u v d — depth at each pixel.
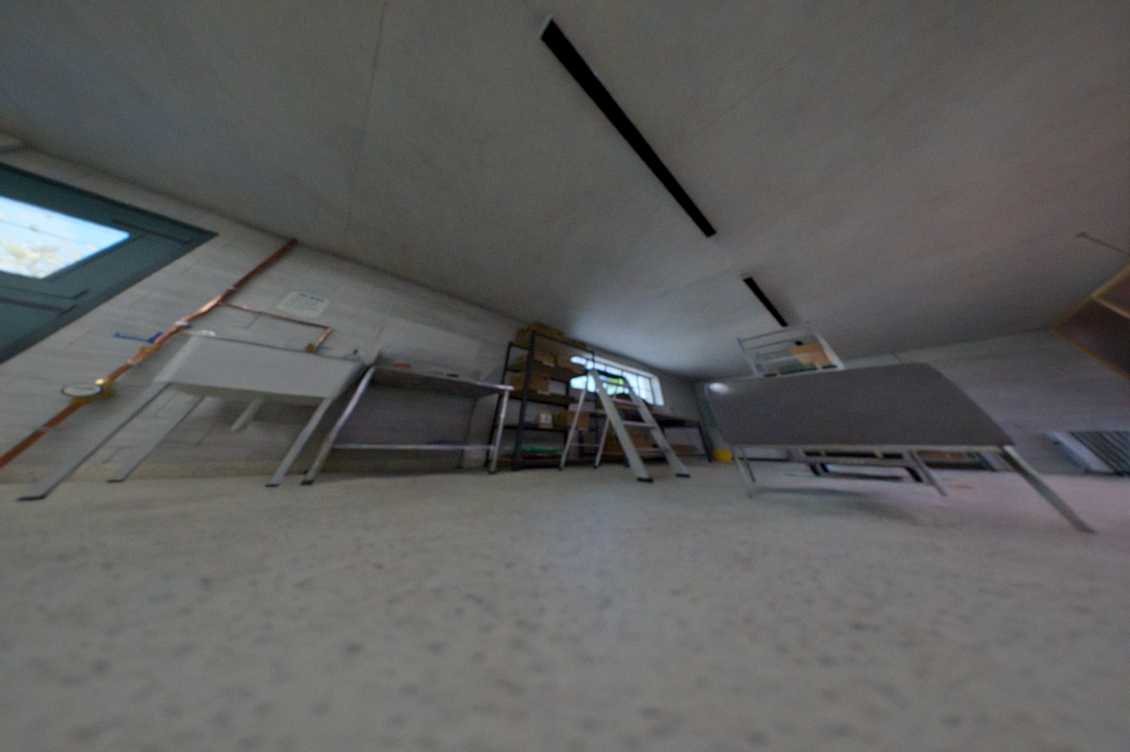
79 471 1.037
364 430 1.686
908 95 1.091
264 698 0.179
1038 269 2.096
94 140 1.315
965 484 1.514
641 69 1.031
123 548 0.417
